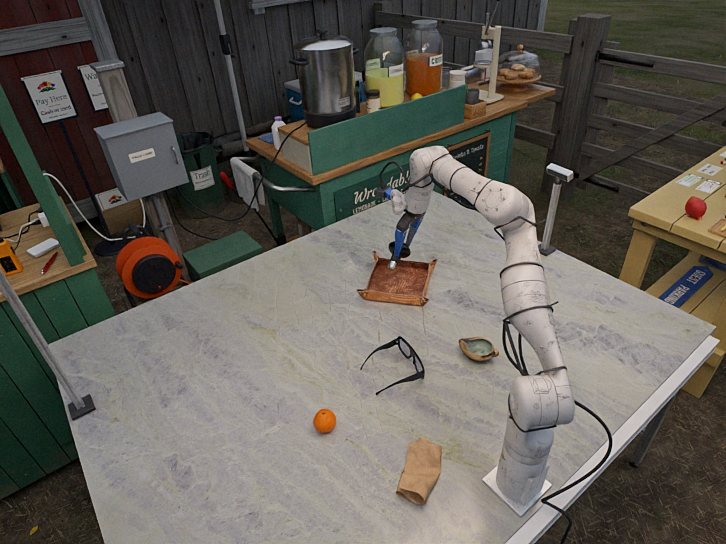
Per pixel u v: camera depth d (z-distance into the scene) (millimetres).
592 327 1438
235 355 1428
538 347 911
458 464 1101
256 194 2353
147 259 1908
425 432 1176
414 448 1120
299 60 1950
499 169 2932
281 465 1124
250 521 1019
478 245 1833
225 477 1106
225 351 1444
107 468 1140
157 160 1973
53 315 1641
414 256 1797
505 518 994
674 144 2856
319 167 2063
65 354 1470
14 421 1718
